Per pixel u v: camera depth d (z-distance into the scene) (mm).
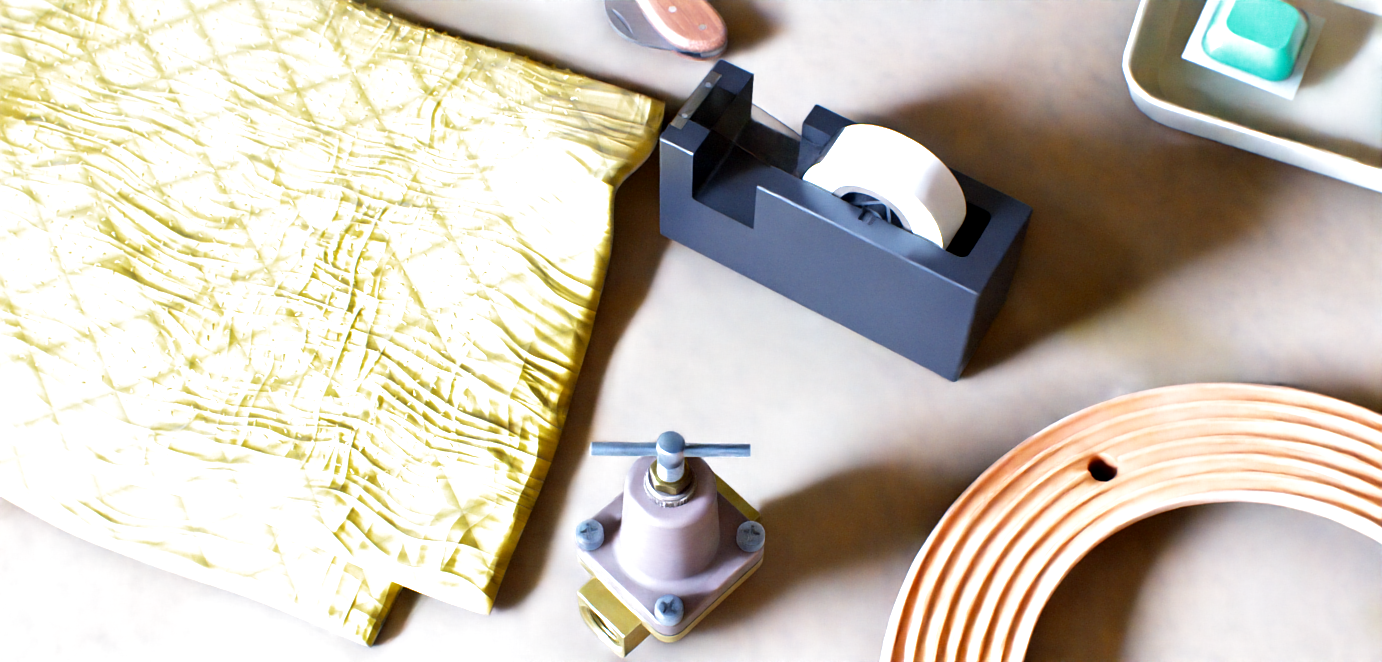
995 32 752
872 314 664
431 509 633
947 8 758
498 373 660
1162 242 704
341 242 688
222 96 717
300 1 743
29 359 661
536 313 671
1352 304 692
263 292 677
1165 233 706
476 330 668
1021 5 759
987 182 716
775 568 637
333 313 673
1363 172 699
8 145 706
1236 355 681
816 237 643
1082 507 628
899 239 628
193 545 632
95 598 628
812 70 741
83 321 669
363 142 709
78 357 662
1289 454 638
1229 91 735
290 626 624
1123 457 635
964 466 657
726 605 630
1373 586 637
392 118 715
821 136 652
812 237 645
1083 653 624
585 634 625
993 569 616
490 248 686
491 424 650
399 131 712
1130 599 633
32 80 721
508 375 660
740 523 600
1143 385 674
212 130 711
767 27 751
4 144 705
